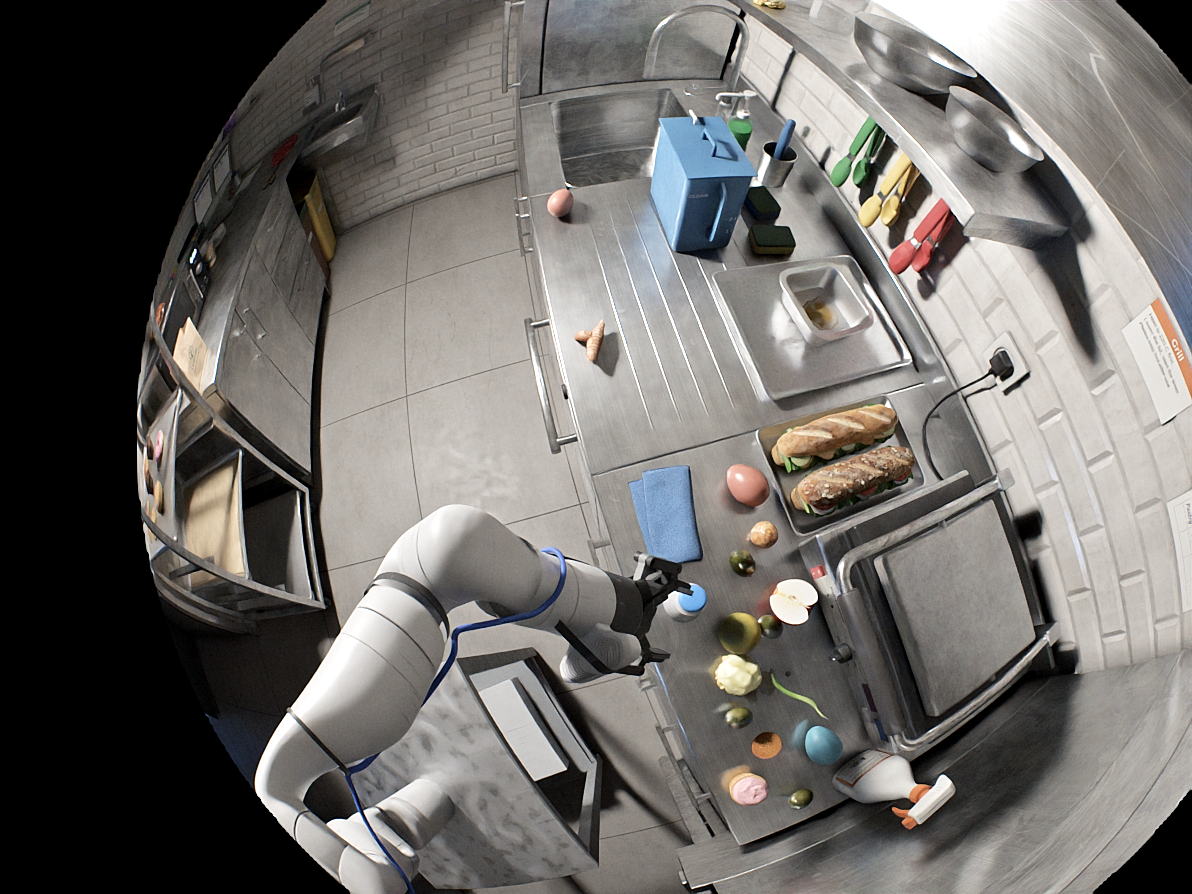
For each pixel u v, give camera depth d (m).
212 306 0.669
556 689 1.411
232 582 0.603
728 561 0.797
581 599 0.403
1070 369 0.658
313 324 1.462
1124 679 0.498
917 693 0.605
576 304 0.915
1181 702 0.272
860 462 0.843
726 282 1.001
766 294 1.011
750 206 1.092
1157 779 0.168
